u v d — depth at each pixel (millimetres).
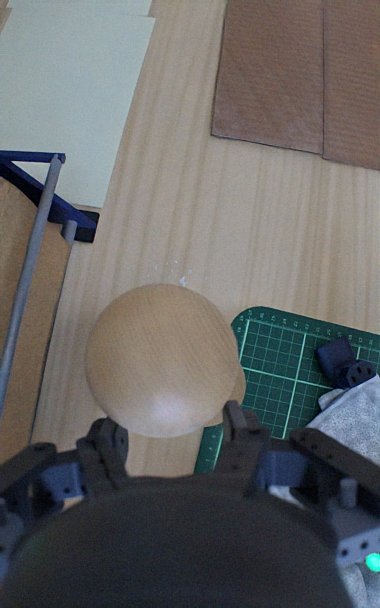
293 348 385
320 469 141
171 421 171
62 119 428
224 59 440
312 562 68
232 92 431
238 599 52
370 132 426
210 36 455
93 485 118
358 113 430
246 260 403
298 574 62
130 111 433
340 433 362
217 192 416
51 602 54
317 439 155
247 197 416
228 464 131
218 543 64
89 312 391
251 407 374
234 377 184
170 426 173
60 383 378
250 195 416
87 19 455
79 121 428
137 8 461
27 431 343
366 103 434
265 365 381
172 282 398
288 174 422
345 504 122
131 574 57
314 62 442
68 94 434
